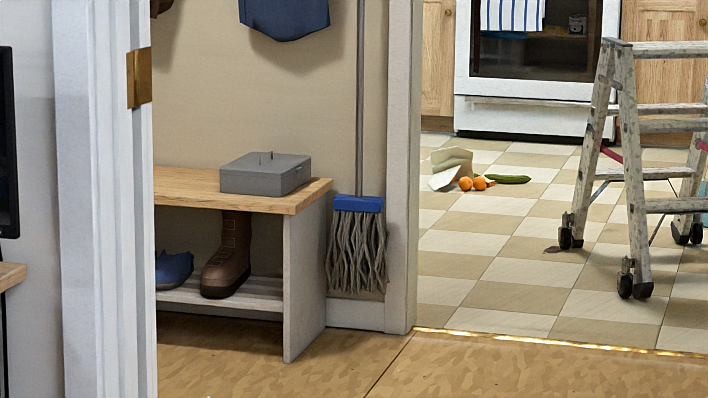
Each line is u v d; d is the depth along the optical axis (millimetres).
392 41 4250
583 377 4097
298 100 4379
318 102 4364
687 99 7071
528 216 5857
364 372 4117
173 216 4567
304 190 4225
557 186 6373
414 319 4523
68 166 2343
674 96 7077
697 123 4850
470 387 4012
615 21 7020
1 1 2331
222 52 4412
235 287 4278
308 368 4143
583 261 5233
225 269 4231
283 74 4375
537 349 4319
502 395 3957
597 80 5087
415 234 4456
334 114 4359
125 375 2470
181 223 4564
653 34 7043
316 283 4362
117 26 2345
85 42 2290
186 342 4348
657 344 4373
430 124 7492
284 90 4385
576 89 7136
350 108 4342
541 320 4582
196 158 4506
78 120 2321
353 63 4311
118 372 2469
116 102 2369
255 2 4289
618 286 4799
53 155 2363
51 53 2327
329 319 4485
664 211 4813
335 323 4482
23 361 2458
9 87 2161
